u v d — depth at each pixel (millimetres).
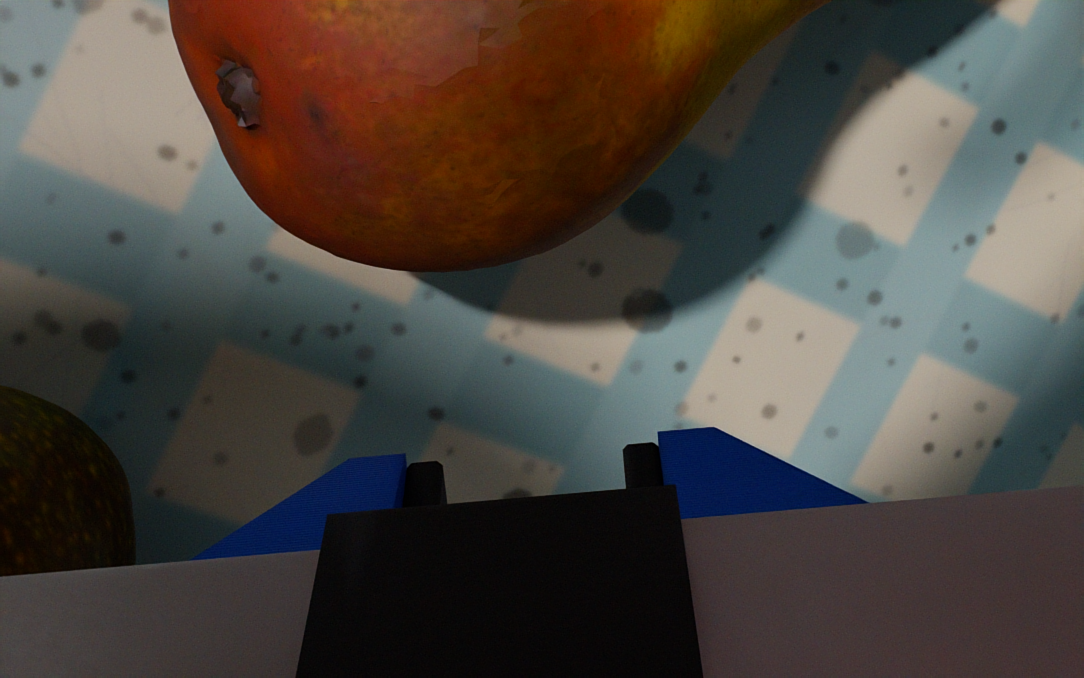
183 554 318
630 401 340
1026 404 374
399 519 72
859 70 336
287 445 318
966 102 346
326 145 242
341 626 66
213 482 316
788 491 110
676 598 66
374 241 254
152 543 315
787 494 110
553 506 72
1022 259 362
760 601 67
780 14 268
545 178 244
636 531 70
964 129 348
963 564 68
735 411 349
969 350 364
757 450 117
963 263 357
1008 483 379
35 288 294
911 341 359
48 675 67
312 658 64
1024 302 366
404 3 232
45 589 72
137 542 314
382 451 325
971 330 363
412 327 320
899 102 341
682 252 334
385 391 322
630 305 334
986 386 369
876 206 346
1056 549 68
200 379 309
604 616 65
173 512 315
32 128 286
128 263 298
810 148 337
